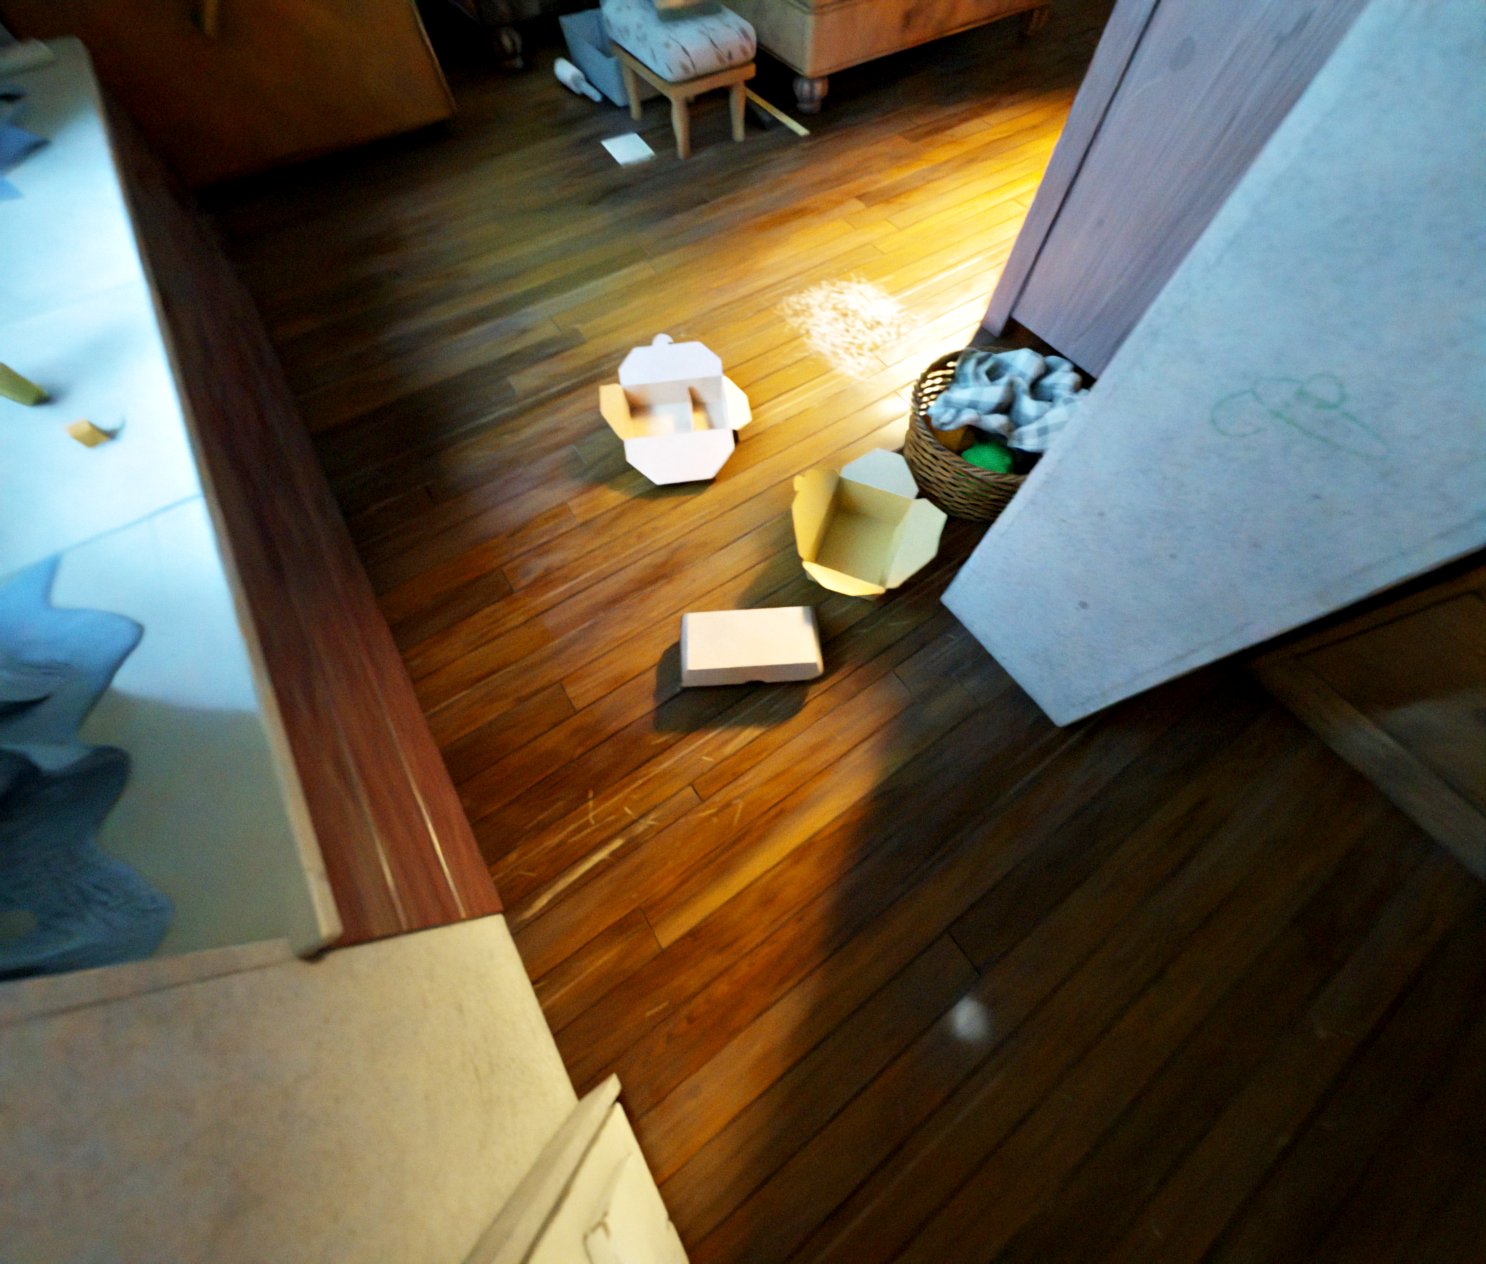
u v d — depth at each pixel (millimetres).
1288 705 773
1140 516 494
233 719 433
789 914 660
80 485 537
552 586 862
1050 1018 615
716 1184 552
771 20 1454
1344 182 293
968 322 1154
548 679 793
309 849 398
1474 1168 561
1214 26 660
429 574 870
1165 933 653
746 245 1273
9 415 579
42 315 651
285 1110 302
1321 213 306
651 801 718
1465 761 629
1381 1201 550
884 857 689
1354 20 575
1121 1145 568
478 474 962
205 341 797
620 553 890
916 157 1456
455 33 1792
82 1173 218
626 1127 553
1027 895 671
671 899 666
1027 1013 617
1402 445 327
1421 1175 558
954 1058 599
